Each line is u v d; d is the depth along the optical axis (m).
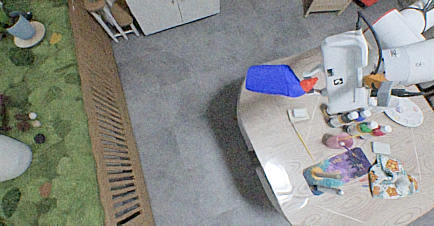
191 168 1.604
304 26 2.024
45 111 1.072
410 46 0.319
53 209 0.918
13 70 1.145
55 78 1.123
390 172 0.821
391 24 0.390
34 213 0.912
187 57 1.931
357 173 0.864
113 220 1.010
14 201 0.909
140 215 1.308
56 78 1.126
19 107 1.082
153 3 1.638
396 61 0.323
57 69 1.145
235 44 1.970
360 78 0.364
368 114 0.780
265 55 1.926
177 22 1.923
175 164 1.616
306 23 2.035
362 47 0.326
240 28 2.029
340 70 0.378
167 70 1.889
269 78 0.497
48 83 1.116
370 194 0.840
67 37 1.208
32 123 1.018
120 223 1.410
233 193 1.542
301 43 1.962
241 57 1.923
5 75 1.136
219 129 1.702
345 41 0.333
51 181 0.960
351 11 2.075
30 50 1.154
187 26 2.045
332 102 0.440
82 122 1.042
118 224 1.383
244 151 1.641
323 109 0.959
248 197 1.532
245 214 1.496
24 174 0.966
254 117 0.951
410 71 0.316
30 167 0.976
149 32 1.914
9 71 1.143
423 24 0.388
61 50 1.184
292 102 0.973
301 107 0.964
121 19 1.795
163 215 1.501
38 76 1.130
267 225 1.472
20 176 0.966
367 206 0.826
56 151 0.995
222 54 1.936
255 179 1.572
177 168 1.606
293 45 1.956
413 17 0.385
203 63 1.908
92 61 1.433
